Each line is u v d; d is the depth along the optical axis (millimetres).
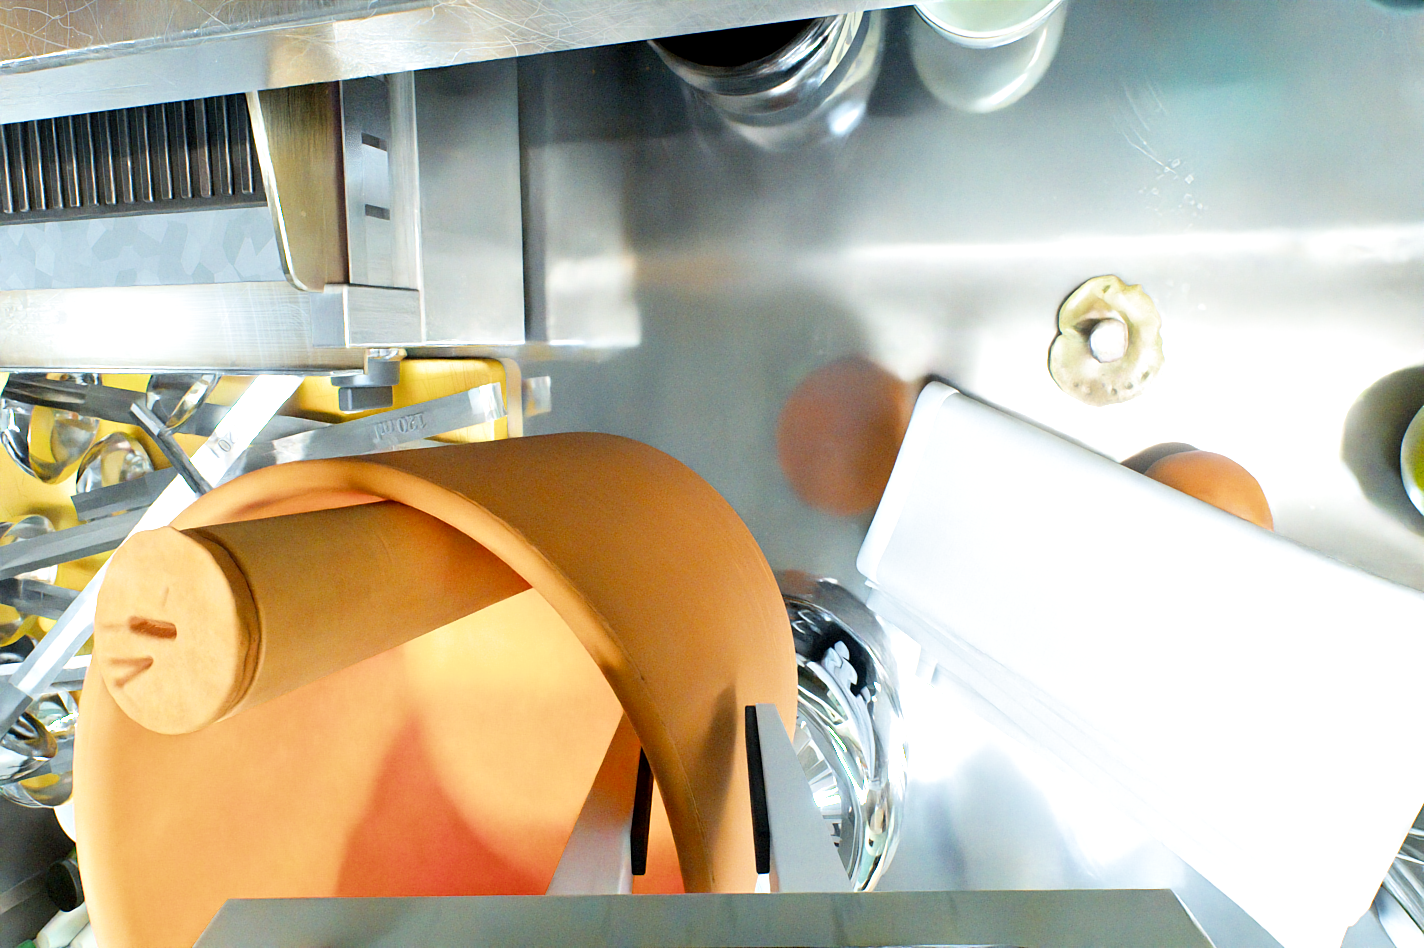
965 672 411
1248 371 404
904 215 447
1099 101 411
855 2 183
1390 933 289
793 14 189
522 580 155
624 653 118
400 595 116
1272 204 392
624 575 135
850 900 72
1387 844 290
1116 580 350
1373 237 381
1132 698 339
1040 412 436
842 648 449
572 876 102
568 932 70
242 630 89
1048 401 434
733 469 496
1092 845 454
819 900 72
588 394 521
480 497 126
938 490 404
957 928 69
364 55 215
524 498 134
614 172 498
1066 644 358
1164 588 337
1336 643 298
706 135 477
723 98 429
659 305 499
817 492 481
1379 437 389
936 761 477
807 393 476
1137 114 406
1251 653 317
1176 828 337
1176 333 412
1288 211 391
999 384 441
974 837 475
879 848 414
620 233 501
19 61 225
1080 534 358
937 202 441
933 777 478
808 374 474
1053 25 413
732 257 480
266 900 74
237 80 235
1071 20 410
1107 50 407
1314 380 395
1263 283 397
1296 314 394
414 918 72
